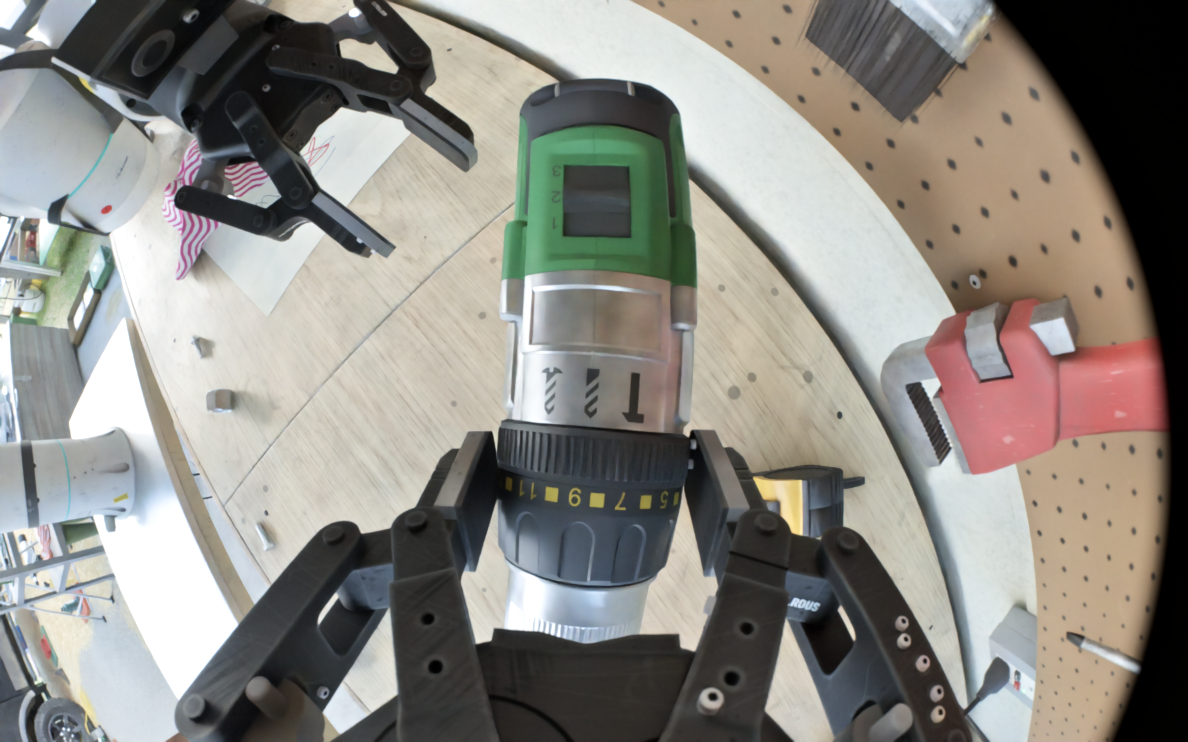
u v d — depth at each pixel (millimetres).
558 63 346
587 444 99
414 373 401
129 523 537
